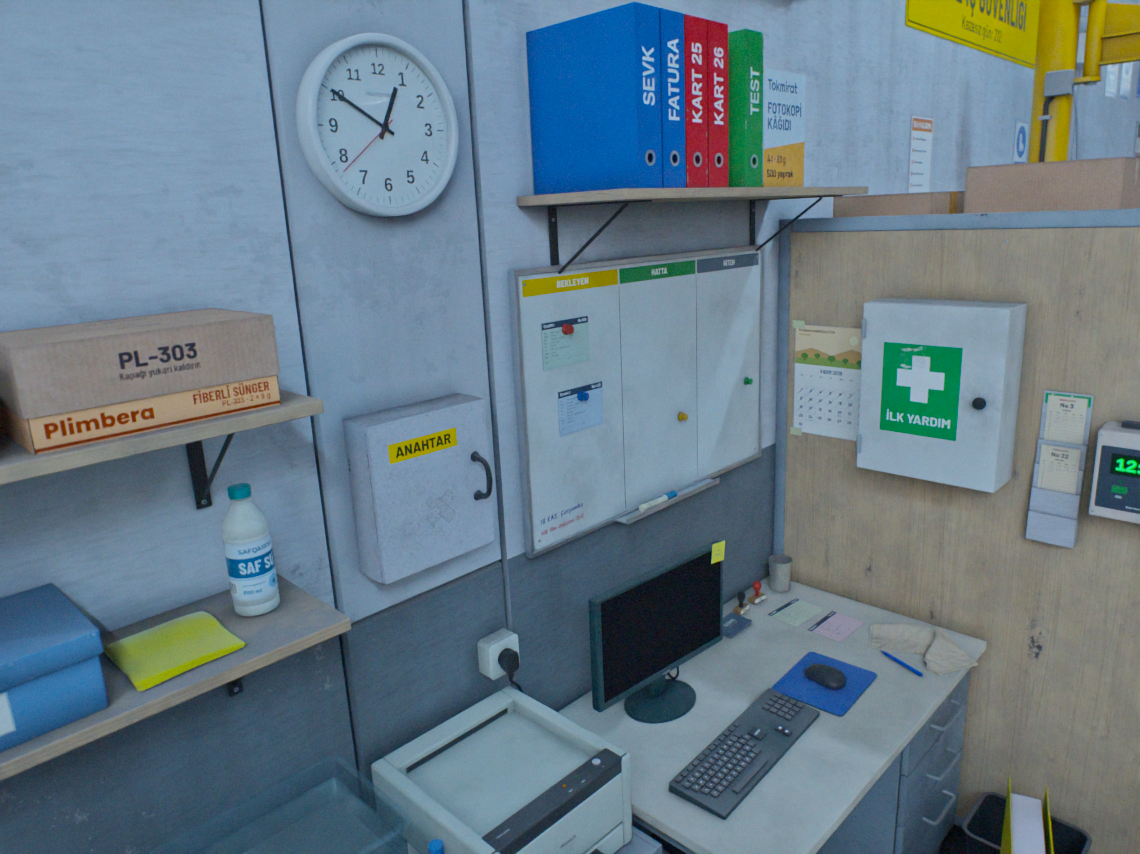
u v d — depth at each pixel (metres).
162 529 1.228
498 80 1.569
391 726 1.602
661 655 1.919
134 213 1.138
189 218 1.193
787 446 2.522
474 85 1.530
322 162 1.286
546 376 1.755
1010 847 1.476
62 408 0.908
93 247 1.107
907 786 1.956
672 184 1.541
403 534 1.451
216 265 1.231
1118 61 2.835
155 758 1.268
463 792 1.485
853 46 2.564
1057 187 1.954
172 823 1.302
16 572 1.094
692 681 2.060
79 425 0.926
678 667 2.022
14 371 0.870
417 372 1.529
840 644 2.199
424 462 1.463
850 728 1.842
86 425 0.932
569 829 1.427
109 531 1.173
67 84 1.057
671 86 1.498
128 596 1.205
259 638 1.152
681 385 2.119
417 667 1.629
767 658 2.148
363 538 1.462
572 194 1.531
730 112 1.707
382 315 1.456
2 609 1.034
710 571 2.000
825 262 2.306
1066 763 2.111
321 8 1.292
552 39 1.545
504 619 1.790
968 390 1.963
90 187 1.094
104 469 1.157
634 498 2.042
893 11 2.731
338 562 1.462
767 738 1.800
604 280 1.846
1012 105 3.732
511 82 1.592
